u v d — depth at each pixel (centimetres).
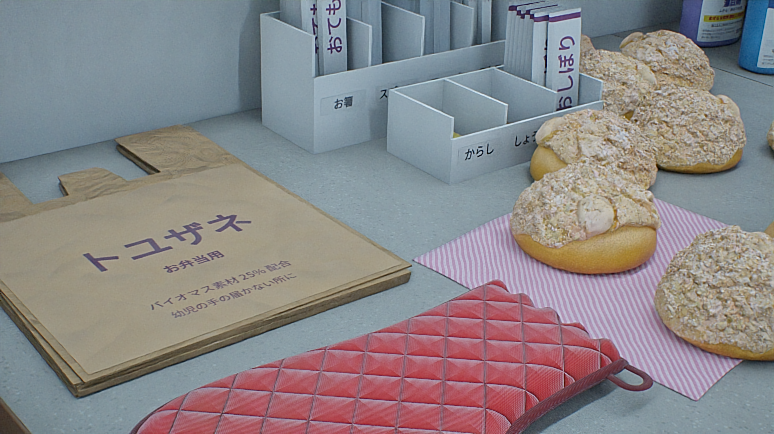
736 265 67.7
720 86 118.8
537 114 98.7
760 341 66.1
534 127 95.7
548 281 76.4
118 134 99.0
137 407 61.4
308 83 94.5
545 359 62.4
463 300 68.4
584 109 92.6
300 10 96.1
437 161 92.2
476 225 84.6
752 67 123.3
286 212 82.9
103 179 87.5
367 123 99.4
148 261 75.0
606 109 103.7
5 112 91.5
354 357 61.9
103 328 66.8
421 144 93.5
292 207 83.8
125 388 63.0
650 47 113.2
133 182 87.2
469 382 60.0
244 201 84.5
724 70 124.3
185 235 78.8
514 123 94.0
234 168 90.4
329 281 73.3
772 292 66.6
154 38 97.7
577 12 98.9
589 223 75.4
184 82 101.3
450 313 66.8
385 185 91.0
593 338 69.6
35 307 68.8
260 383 59.2
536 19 96.9
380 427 56.0
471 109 96.5
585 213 75.5
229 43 102.8
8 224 79.4
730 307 66.6
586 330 66.2
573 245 76.3
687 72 112.2
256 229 80.1
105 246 76.8
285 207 83.8
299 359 61.6
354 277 73.9
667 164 94.9
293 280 73.2
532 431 60.6
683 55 112.4
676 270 70.8
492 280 71.5
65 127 95.5
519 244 79.9
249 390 58.6
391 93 95.2
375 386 59.3
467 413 57.3
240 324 67.9
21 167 91.9
